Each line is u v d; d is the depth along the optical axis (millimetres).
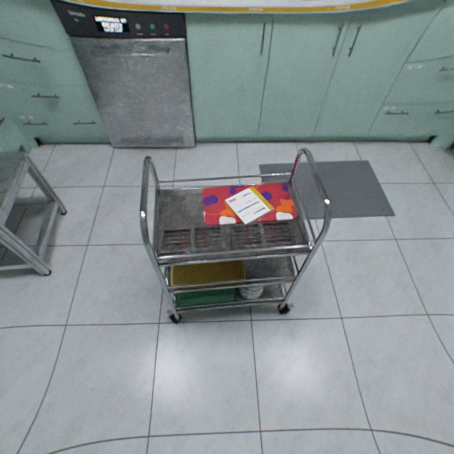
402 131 2041
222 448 1109
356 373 1269
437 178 1978
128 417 1158
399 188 1915
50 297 1437
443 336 1372
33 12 1419
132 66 1571
